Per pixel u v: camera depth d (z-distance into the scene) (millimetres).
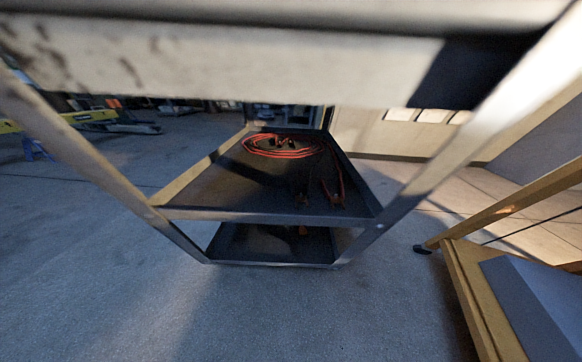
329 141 842
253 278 621
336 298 574
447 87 151
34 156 1452
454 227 592
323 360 441
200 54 137
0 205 896
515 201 432
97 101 2001
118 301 536
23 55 141
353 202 388
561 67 114
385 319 528
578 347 290
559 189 376
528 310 365
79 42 133
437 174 196
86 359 422
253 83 153
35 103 146
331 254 601
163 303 537
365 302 568
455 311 557
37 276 590
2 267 612
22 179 1127
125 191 242
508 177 1501
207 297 558
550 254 785
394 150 1674
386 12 99
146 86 157
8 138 1819
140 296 551
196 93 161
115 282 585
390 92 155
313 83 151
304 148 705
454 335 501
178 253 696
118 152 1622
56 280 582
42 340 449
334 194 414
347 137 1610
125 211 902
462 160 179
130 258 667
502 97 129
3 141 1732
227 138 2228
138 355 433
